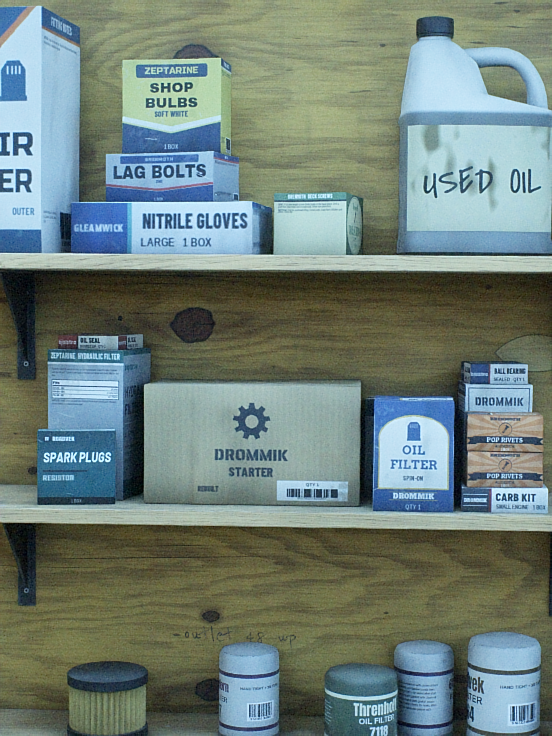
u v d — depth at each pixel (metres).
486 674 1.868
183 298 2.002
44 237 1.831
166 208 1.840
